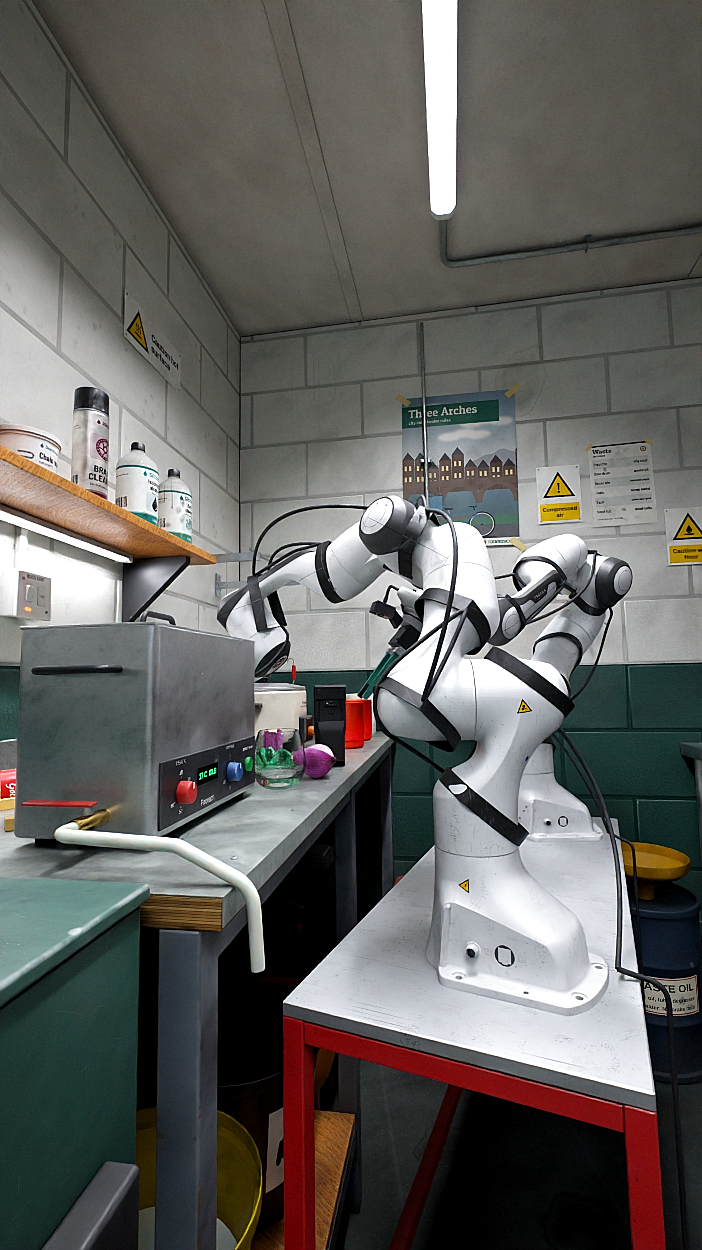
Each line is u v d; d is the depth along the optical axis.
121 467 1.205
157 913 0.487
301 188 1.581
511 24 1.194
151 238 1.580
